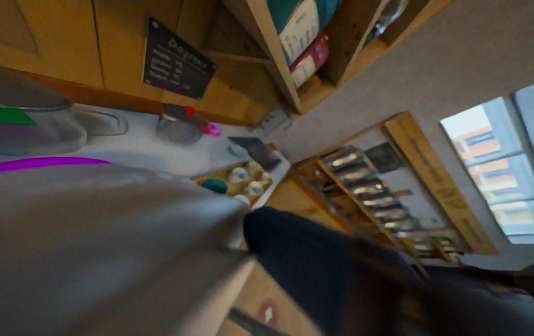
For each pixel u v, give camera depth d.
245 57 0.240
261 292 0.885
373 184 1.184
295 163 1.603
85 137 0.201
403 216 1.254
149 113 0.320
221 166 0.388
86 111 0.225
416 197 1.366
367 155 1.262
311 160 1.330
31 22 0.137
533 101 0.788
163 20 0.190
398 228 1.365
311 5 0.193
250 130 0.769
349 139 1.217
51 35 0.151
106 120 0.239
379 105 1.012
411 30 0.454
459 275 0.154
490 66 0.748
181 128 0.286
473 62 0.758
